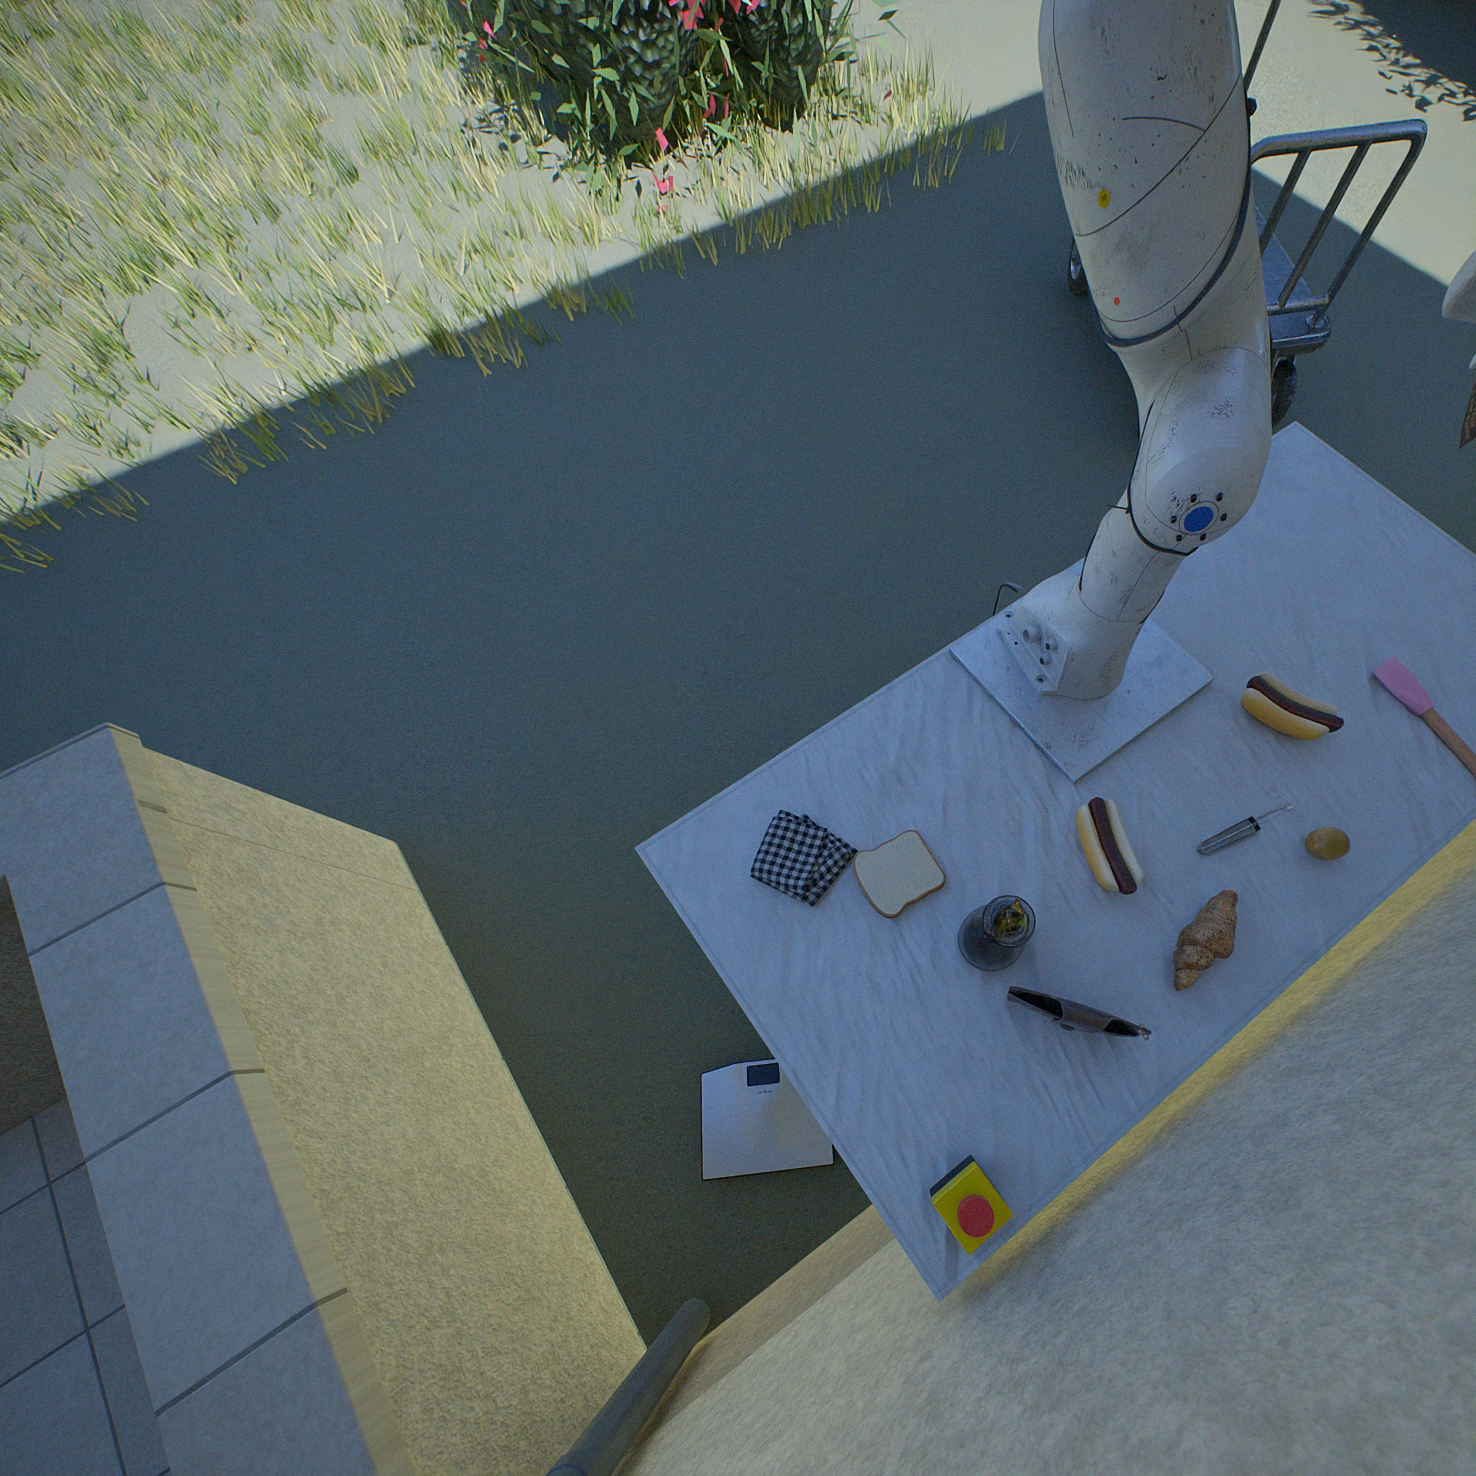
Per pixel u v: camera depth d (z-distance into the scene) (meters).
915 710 0.806
